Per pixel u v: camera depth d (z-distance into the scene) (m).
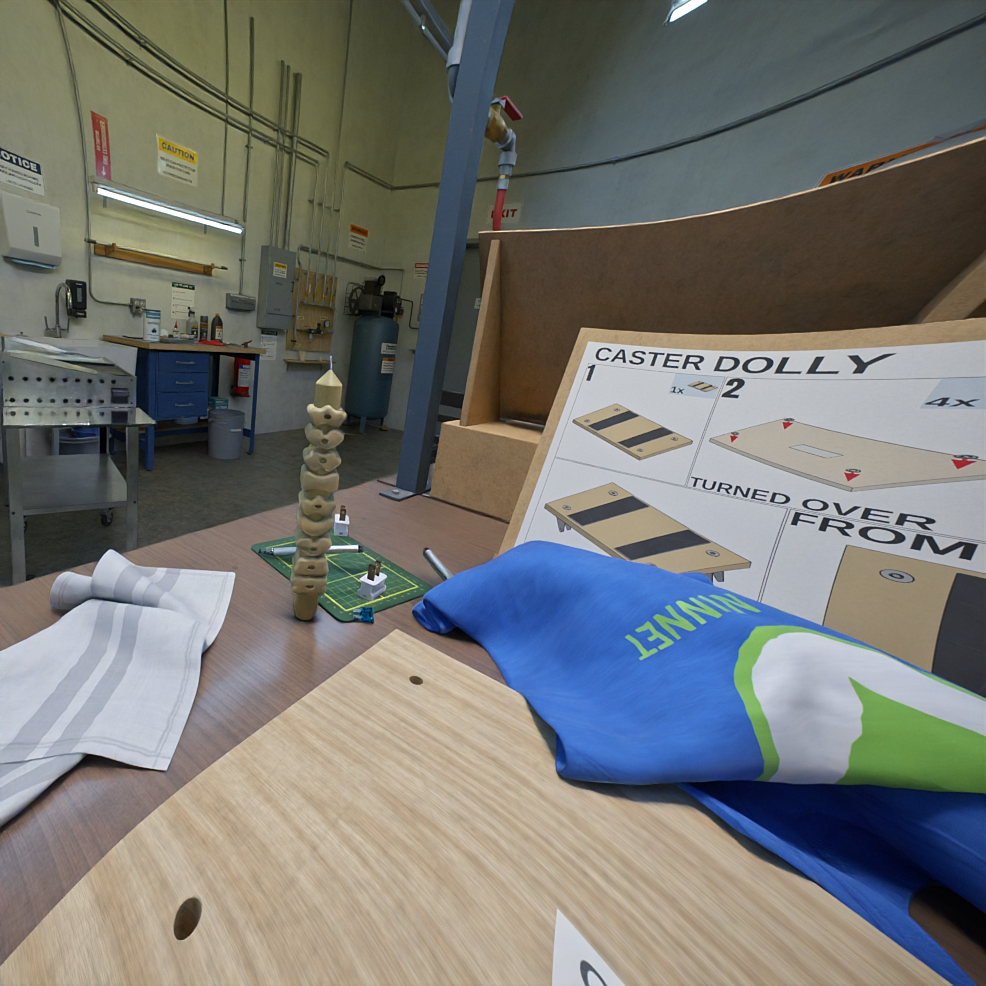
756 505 0.511
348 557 0.591
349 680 0.357
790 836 0.332
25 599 0.446
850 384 0.520
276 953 0.213
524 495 0.625
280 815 0.255
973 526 0.471
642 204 4.384
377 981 0.212
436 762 0.296
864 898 0.303
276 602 0.484
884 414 0.506
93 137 3.341
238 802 0.260
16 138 3.071
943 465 0.485
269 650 0.413
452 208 0.748
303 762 0.286
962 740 0.316
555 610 0.420
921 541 0.473
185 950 0.213
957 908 0.342
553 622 0.420
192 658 0.364
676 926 0.254
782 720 0.316
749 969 0.254
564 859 0.259
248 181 4.282
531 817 0.273
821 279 0.593
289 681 0.380
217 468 3.809
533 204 4.902
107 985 0.209
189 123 3.804
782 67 4.020
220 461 4.001
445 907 0.232
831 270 0.587
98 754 0.294
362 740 0.306
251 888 0.227
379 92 5.312
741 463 0.527
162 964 0.211
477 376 0.797
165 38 3.590
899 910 0.309
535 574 0.436
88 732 0.308
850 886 0.305
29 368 1.669
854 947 0.278
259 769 0.279
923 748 0.316
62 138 3.223
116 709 0.327
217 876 0.230
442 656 0.396
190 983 0.208
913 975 0.280
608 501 0.574
